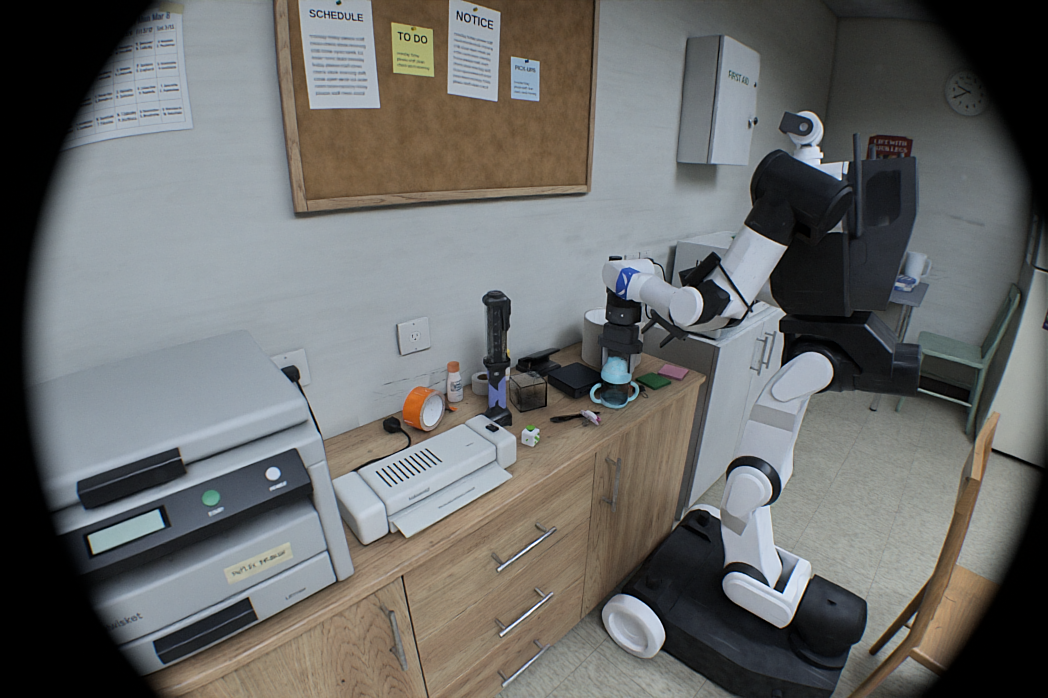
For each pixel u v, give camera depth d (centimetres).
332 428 107.1
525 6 106.9
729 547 124.4
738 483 111.6
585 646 133.8
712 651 116.2
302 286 92.7
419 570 78.4
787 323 96.7
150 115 64.7
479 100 106.8
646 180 166.5
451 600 87.4
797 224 74.9
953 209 253.8
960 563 153.7
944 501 188.5
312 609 64.6
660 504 151.3
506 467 96.6
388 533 80.0
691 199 193.6
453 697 98.9
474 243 120.6
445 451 90.5
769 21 200.6
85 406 54.2
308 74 79.3
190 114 69.1
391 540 78.5
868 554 163.7
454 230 115.0
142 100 63.0
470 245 119.9
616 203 158.0
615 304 110.9
